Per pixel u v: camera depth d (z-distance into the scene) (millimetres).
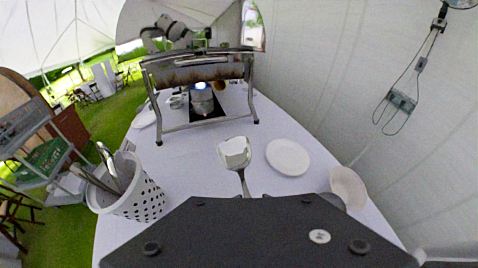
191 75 318
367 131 800
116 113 2006
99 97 2638
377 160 724
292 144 370
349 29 627
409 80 335
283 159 330
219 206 58
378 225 161
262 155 349
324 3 680
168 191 250
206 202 63
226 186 273
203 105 451
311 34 1025
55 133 521
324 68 1070
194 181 277
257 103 606
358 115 859
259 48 300
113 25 2590
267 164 325
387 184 622
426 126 295
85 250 341
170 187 258
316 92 1285
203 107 439
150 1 125
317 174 299
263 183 281
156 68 219
